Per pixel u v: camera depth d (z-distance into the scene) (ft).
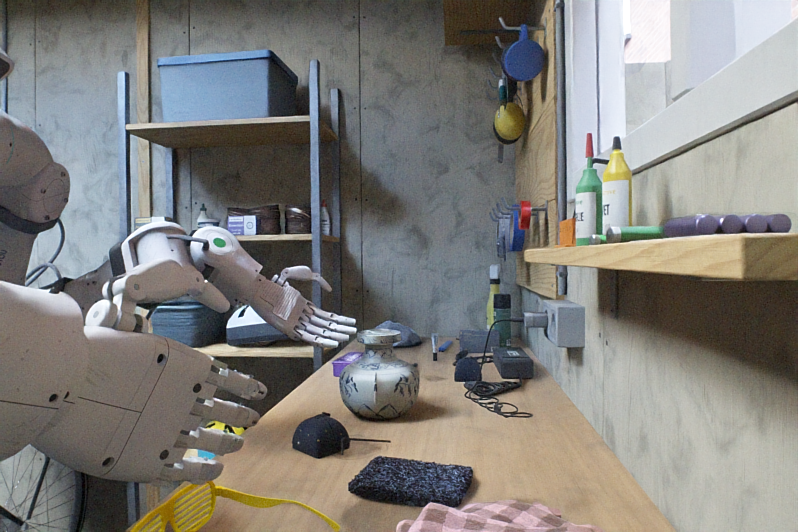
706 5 1.528
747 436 1.270
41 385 0.659
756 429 1.231
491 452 2.379
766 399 1.191
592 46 3.044
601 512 1.800
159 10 6.056
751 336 1.253
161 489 6.190
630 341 2.140
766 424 1.190
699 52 1.534
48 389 0.670
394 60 5.785
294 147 5.925
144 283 0.953
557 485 2.022
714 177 1.429
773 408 1.163
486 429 2.697
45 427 0.740
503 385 3.553
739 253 0.645
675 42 1.617
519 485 2.029
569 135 3.141
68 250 6.244
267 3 5.920
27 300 0.677
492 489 1.998
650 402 1.920
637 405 2.059
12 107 6.282
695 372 1.554
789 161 1.100
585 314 2.882
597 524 1.719
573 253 1.557
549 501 1.891
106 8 6.125
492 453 2.366
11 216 2.330
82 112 6.186
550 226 3.569
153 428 0.925
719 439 1.409
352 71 5.836
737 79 1.264
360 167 5.856
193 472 1.076
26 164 2.209
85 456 0.823
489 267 5.729
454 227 5.759
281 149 5.941
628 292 2.162
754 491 1.237
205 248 2.526
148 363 0.887
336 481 2.088
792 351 1.096
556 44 3.316
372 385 2.782
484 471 2.168
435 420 2.858
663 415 1.798
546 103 3.658
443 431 2.676
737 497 1.313
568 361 3.324
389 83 5.796
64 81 6.202
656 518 1.748
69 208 6.231
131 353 0.859
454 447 2.448
